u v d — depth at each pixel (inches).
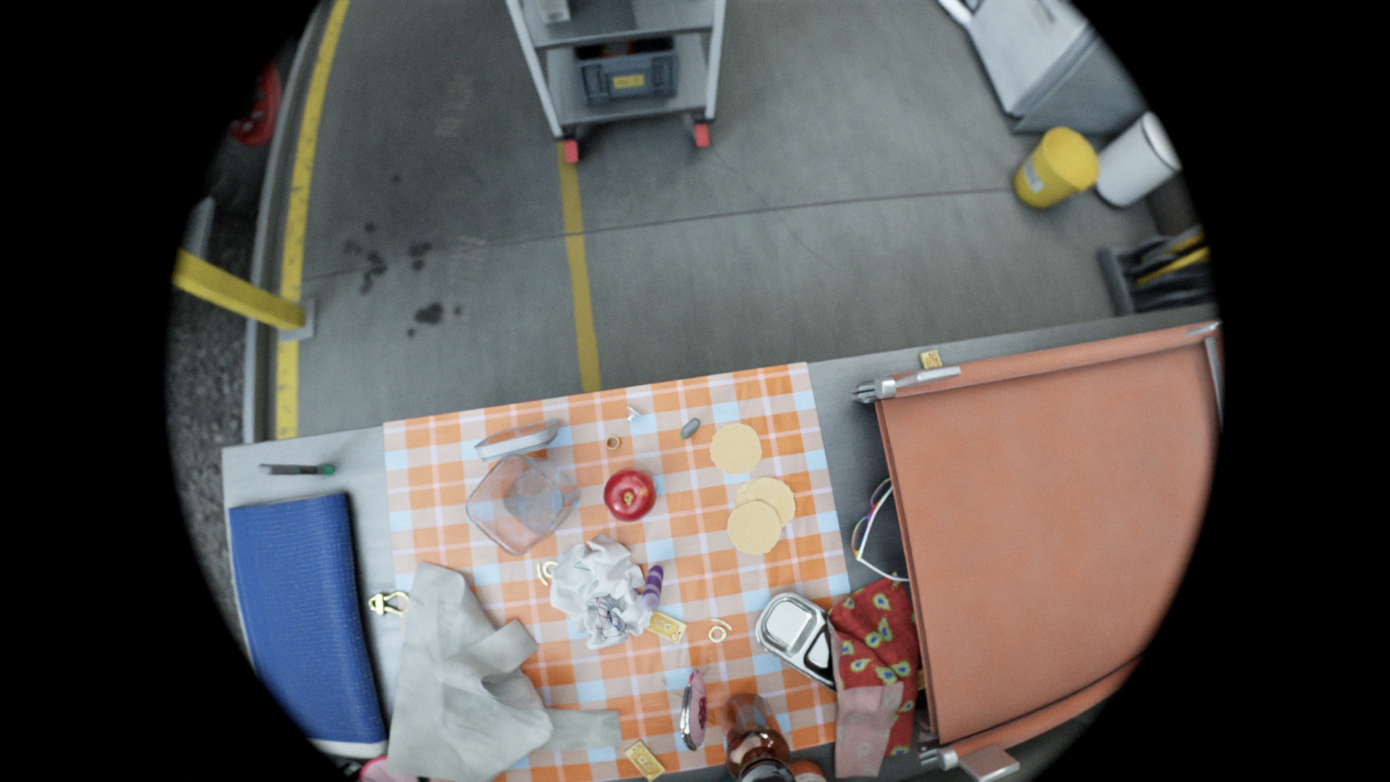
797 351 58.23
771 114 64.71
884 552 27.52
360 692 23.68
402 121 62.85
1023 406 24.88
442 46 65.67
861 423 28.95
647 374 57.04
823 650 26.26
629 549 27.06
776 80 65.93
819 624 25.92
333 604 24.66
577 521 27.25
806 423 28.80
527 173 61.66
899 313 59.66
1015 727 20.87
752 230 61.12
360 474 27.27
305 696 23.70
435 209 60.29
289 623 24.57
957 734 21.46
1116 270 59.62
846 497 28.07
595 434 28.24
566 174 61.80
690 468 28.05
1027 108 63.45
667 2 44.42
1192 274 52.69
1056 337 30.55
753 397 28.99
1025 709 21.72
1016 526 23.62
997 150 65.30
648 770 24.45
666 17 44.00
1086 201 64.45
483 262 59.06
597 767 24.59
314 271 58.13
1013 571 23.16
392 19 66.82
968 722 21.59
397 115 63.04
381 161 61.51
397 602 25.94
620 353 57.42
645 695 25.52
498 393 55.98
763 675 25.94
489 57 65.35
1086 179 57.64
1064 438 24.62
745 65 66.28
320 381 55.41
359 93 63.75
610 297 58.73
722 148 63.32
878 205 62.53
